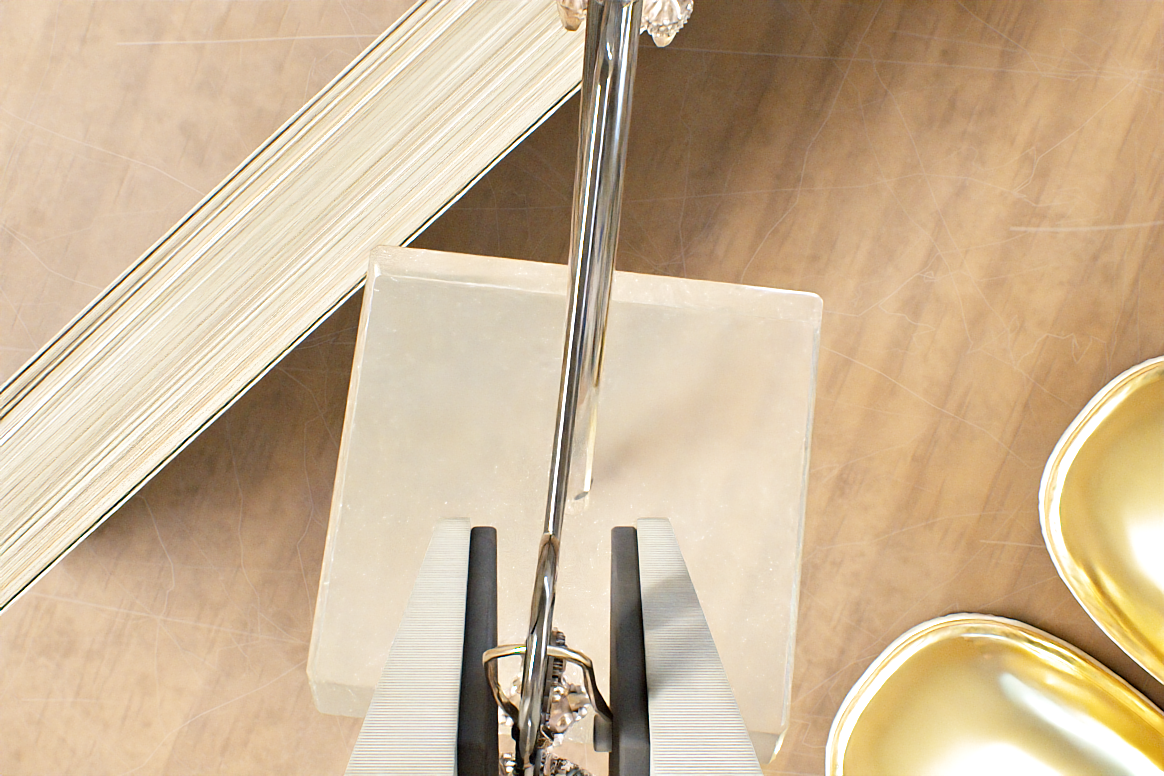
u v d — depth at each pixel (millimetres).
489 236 453
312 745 464
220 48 450
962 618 455
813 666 461
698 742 172
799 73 449
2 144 453
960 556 458
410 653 183
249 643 462
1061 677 445
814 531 458
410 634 186
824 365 455
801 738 463
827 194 451
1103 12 447
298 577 461
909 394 455
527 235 453
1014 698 439
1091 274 452
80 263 455
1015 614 460
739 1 448
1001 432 456
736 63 449
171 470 459
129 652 463
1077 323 453
